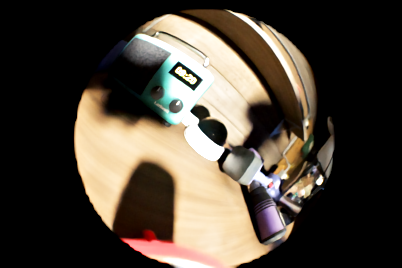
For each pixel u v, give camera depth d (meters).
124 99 0.176
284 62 0.231
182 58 0.163
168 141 0.195
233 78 0.434
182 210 0.099
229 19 0.167
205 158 0.253
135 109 0.186
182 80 0.183
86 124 0.063
